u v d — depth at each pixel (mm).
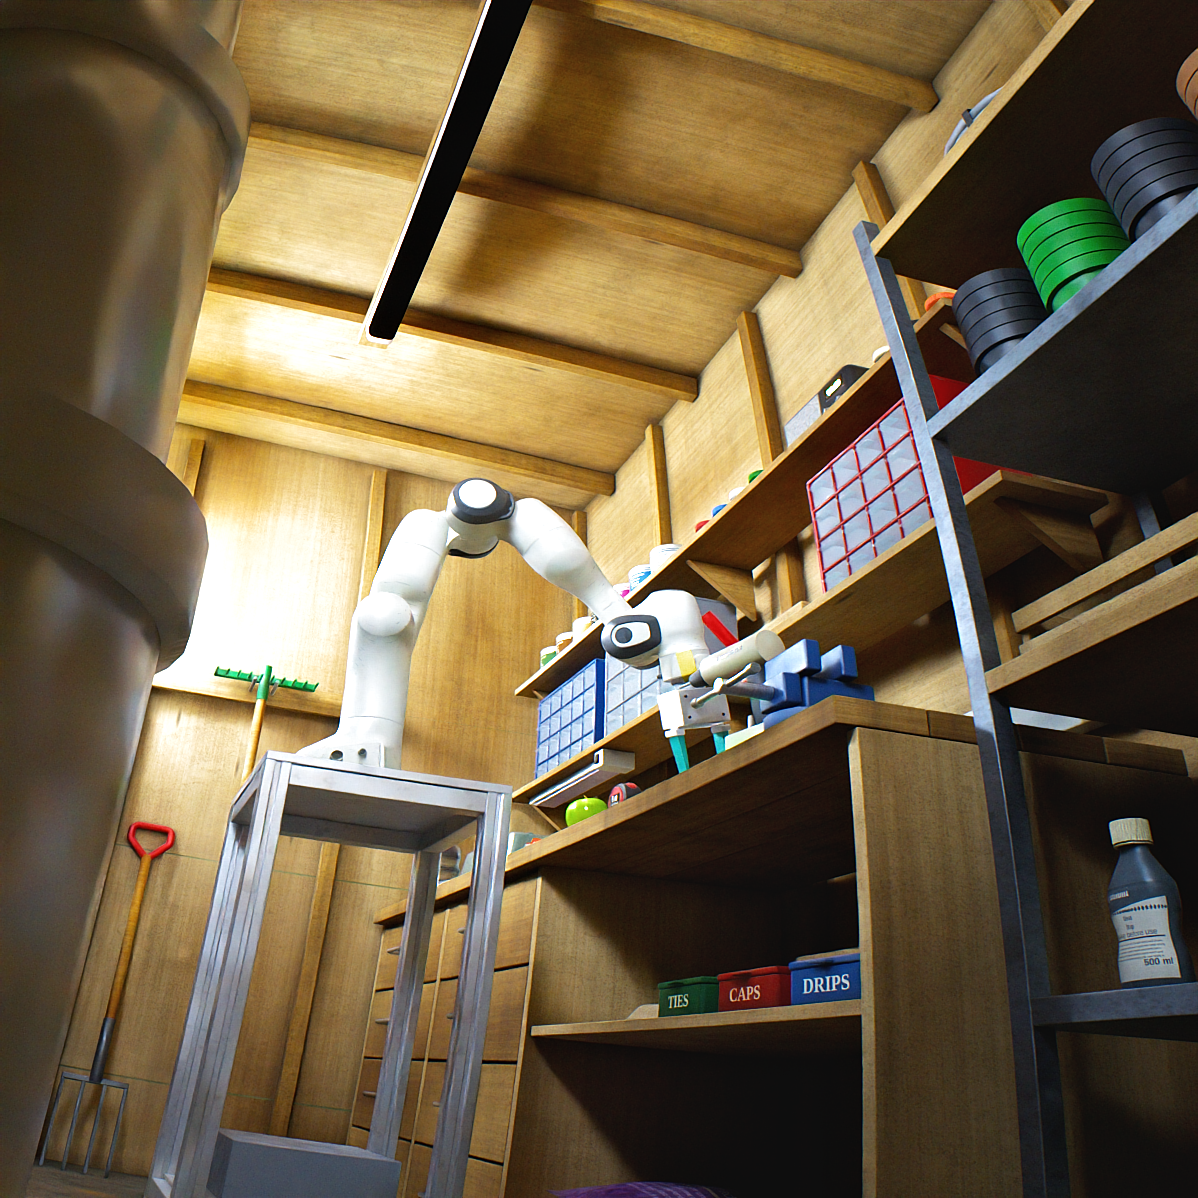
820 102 2040
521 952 1895
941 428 1212
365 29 2263
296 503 3699
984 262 1366
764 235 2411
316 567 3565
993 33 1697
